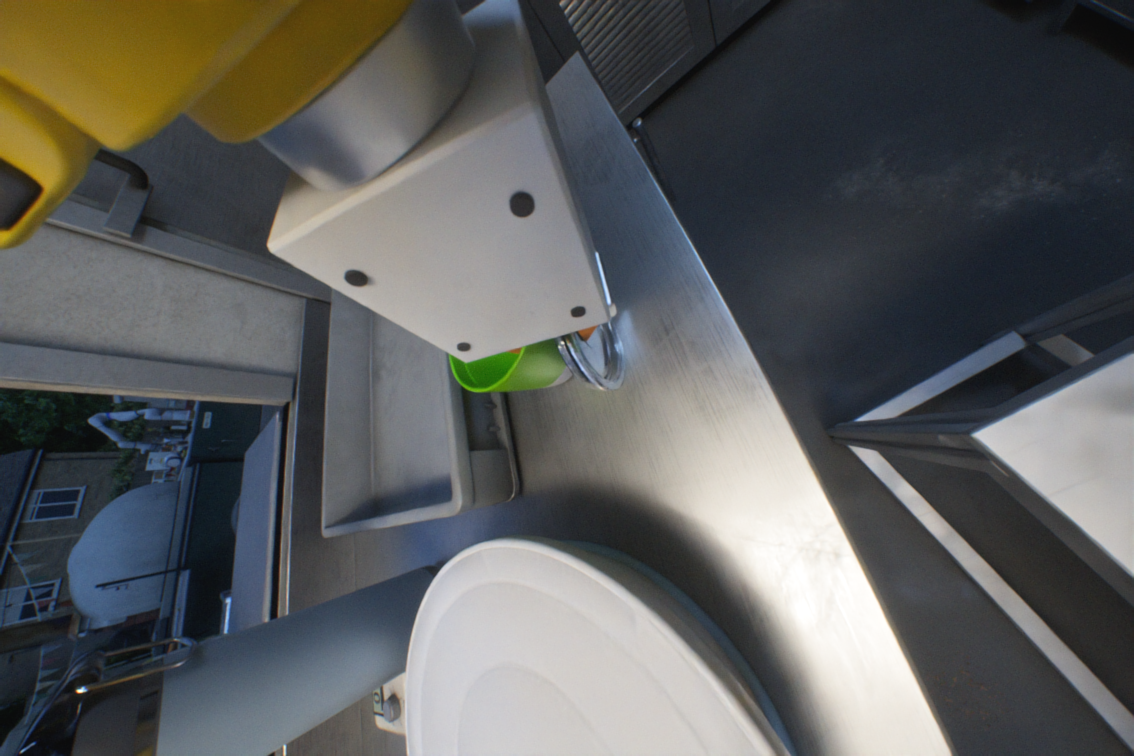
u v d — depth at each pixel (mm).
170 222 443
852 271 811
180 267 432
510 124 54
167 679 157
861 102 846
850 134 854
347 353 470
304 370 501
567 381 259
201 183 497
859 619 134
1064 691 505
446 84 57
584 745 136
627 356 229
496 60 61
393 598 260
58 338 317
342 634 219
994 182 664
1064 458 178
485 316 114
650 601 136
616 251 249
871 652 129
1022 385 601
